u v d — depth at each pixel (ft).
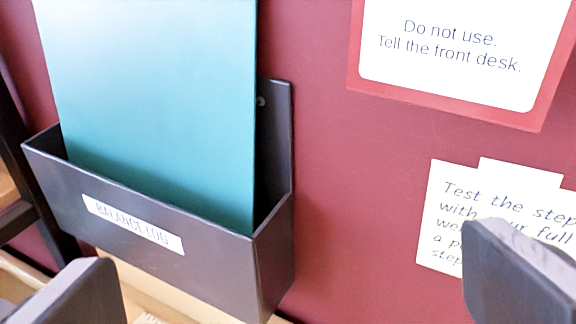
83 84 1.300
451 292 1.132
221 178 1.181
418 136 0.930
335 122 1.017
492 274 0.265
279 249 1.240
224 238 1.116
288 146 1.110
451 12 0.598
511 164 0.859
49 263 2.660
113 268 0.314
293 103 1.048
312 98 1.012
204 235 1.157
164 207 1.179
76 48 1.247
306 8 0.895
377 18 0.653
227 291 1.264
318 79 0.975
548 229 0.897
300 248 1.346
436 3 0.601
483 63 0.613
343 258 1.271
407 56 0.661
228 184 1.177
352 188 1.104
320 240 1.277
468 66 0.625
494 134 0.845
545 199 0.864
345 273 1.304
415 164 0.972
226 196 1.201
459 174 0.929
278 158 1.152
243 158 1.111
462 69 0.631
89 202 1.390
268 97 1.054
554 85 0.583
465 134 0.875
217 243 1.146
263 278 1.195
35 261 2.779
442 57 0.636
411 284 1.190
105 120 1.321
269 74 1.036
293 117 1.072
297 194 1.218
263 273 1.184
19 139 1.710
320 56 0.941
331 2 0.862
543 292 0.209
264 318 1.291
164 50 1.088
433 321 1.228
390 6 0.634
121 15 1.109
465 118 0.856
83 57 1.248
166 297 1.827
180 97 1.128
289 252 1.321
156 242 1.316
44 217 1.912
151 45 1.102
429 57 0.646
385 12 0.642
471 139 0.874
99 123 1.342
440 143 0.913
